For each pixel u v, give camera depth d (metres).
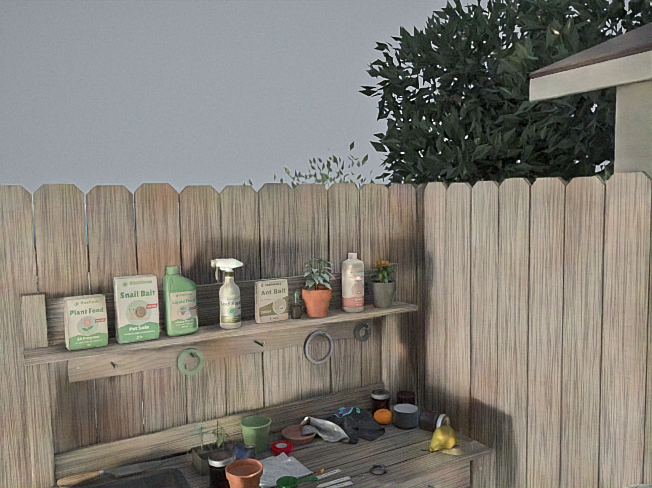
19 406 1.743
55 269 1.770
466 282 2.283
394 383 2.369
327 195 2.252
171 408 1.979
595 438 1.809
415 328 2.510
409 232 2.460
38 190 1.733
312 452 1.930
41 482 1.714
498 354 2.153
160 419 1.962
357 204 2.315
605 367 1.766
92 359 1.782
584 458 1.848
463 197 2.272
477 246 2.221
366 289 2.288
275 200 2.130
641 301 1.654
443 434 1.912
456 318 2.346
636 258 1.660
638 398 1.678
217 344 1.987
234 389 2.096
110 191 1.835
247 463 1.668
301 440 1.989
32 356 1.588
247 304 2.032
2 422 1.722
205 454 1.830
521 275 2.036
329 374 2.299
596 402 1.799
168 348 1.901
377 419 2.149
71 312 1.638
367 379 2.395
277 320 2.003
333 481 1.725
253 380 2.132
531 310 2.007
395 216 2.417
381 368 2.428
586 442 1.838
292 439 1.991
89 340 1.669
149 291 1.749
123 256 1.868
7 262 1.703
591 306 1.796
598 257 1.766
